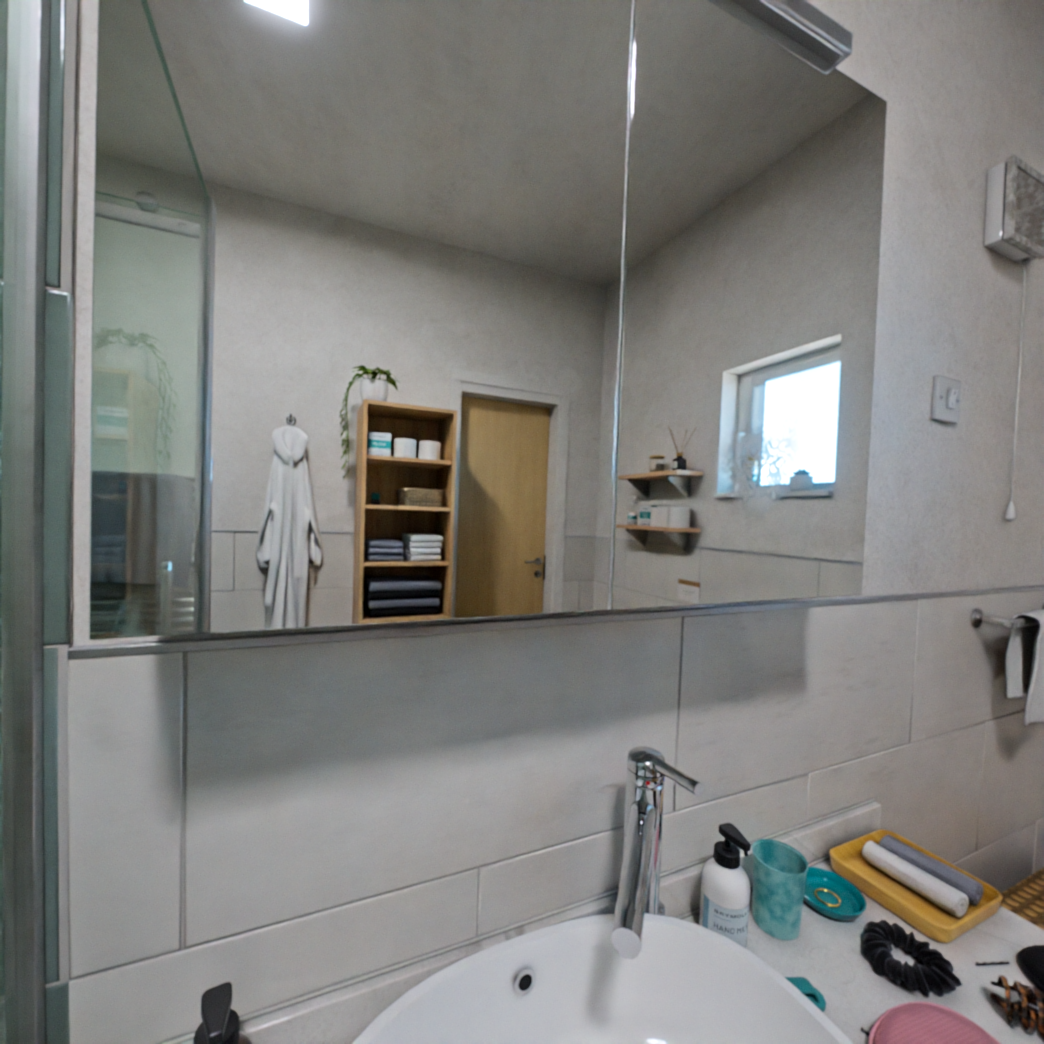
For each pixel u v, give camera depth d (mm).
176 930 449
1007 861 1136
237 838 467
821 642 815
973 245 981
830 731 836
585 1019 499
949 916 697
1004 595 1071
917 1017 535
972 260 982
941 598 964
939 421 955
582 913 619
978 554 1039
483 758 570
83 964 421
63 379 400
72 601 416
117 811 427
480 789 570
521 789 593
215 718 456
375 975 523
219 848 461
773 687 771
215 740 456
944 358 954
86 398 416
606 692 639
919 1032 518
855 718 864
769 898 661
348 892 512
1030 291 1088
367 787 516
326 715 496
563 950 504
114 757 425
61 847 413
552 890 617
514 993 480
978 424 1017
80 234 409
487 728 571
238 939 471
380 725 519
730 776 740
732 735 738
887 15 839
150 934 441
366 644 510
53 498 400
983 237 996
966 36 943
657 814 557
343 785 506
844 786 860
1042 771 1192
